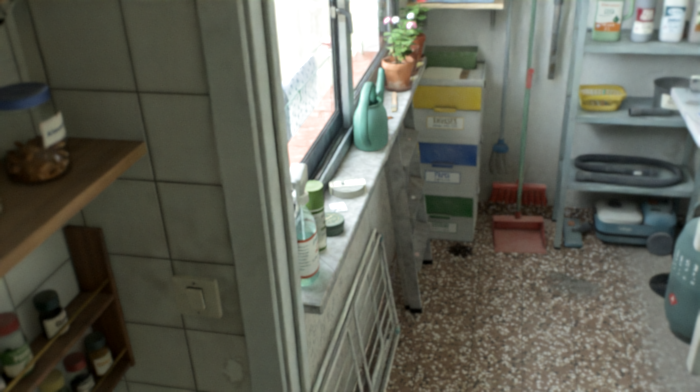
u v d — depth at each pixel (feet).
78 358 3.796
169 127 3.414
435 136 10.504
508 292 10.054
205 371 4.181
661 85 10.174
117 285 4.002
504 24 10.522
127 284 3.981
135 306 4.051
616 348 8.890
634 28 9.441
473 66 10.505
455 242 11.331
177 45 3.193
